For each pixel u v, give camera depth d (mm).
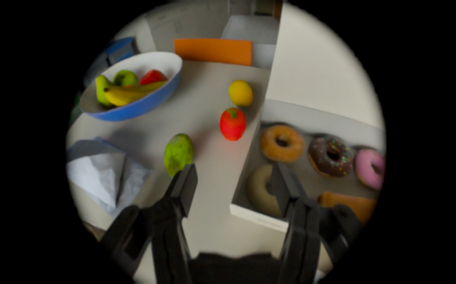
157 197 245
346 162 226
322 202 199
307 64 213
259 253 54
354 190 228
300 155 253
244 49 499
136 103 256
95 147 287
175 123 347
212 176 263
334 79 209
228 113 253
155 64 419
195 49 553
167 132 332
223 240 203
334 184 239
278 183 98
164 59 403
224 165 275
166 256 50
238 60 532
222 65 509
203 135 321
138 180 254
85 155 277
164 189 253
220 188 249
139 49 1393
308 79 225
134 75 363
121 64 392
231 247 197
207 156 288
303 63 215
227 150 294
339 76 204
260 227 211
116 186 232
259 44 573
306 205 69
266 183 230
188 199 96
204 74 477
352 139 262
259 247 195
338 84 211
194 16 1681
